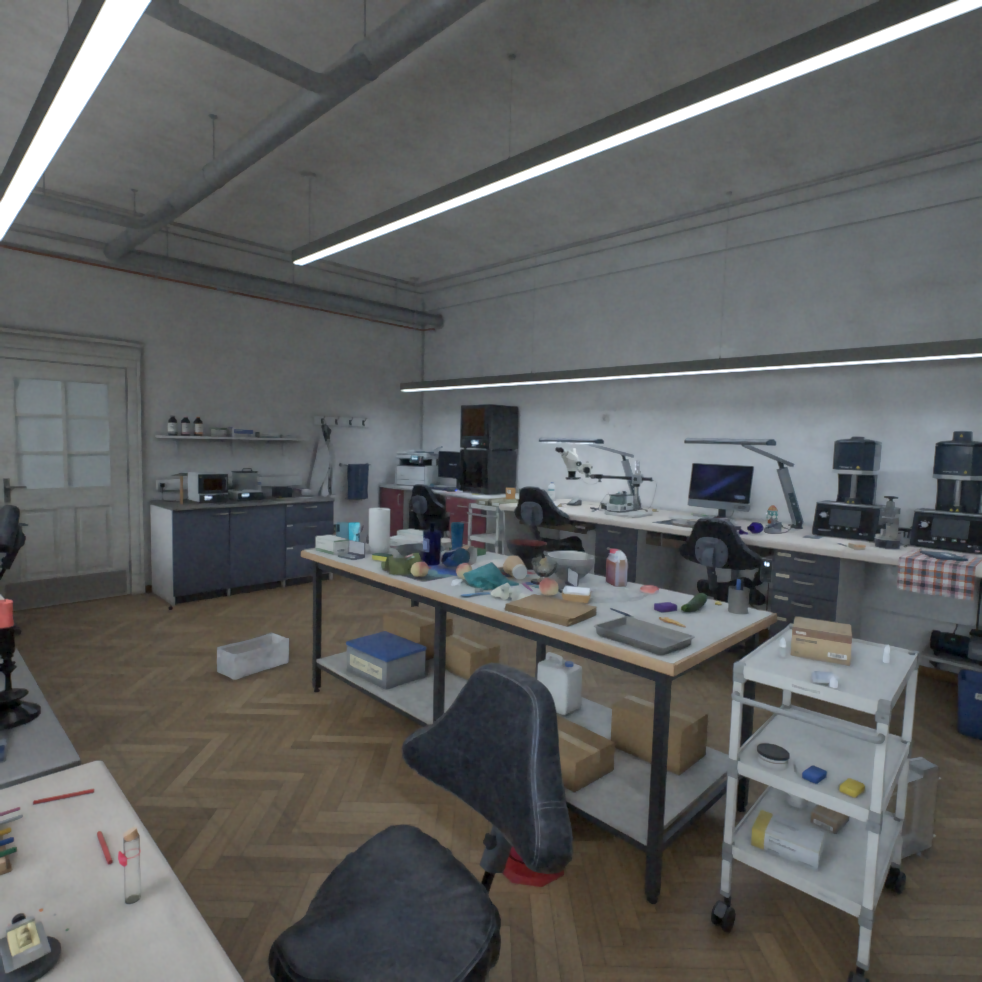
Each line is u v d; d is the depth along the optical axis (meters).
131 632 4.598
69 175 4.300
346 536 3.669
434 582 2.868
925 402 4.087
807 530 4.373
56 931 0.871
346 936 1.161
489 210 4.742
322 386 6.877
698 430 5.237
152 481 5.703
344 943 1.149
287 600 5.598
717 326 5.083
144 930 0.877
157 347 5.645
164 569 5.453
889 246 4.198
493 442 6.423
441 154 3.828
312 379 6.783
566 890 2.078
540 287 6.414
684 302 5.283
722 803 2.608
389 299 7.400
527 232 5.221
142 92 3.217
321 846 2.266
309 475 6.848
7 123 3.585
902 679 1.789
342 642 4.504
